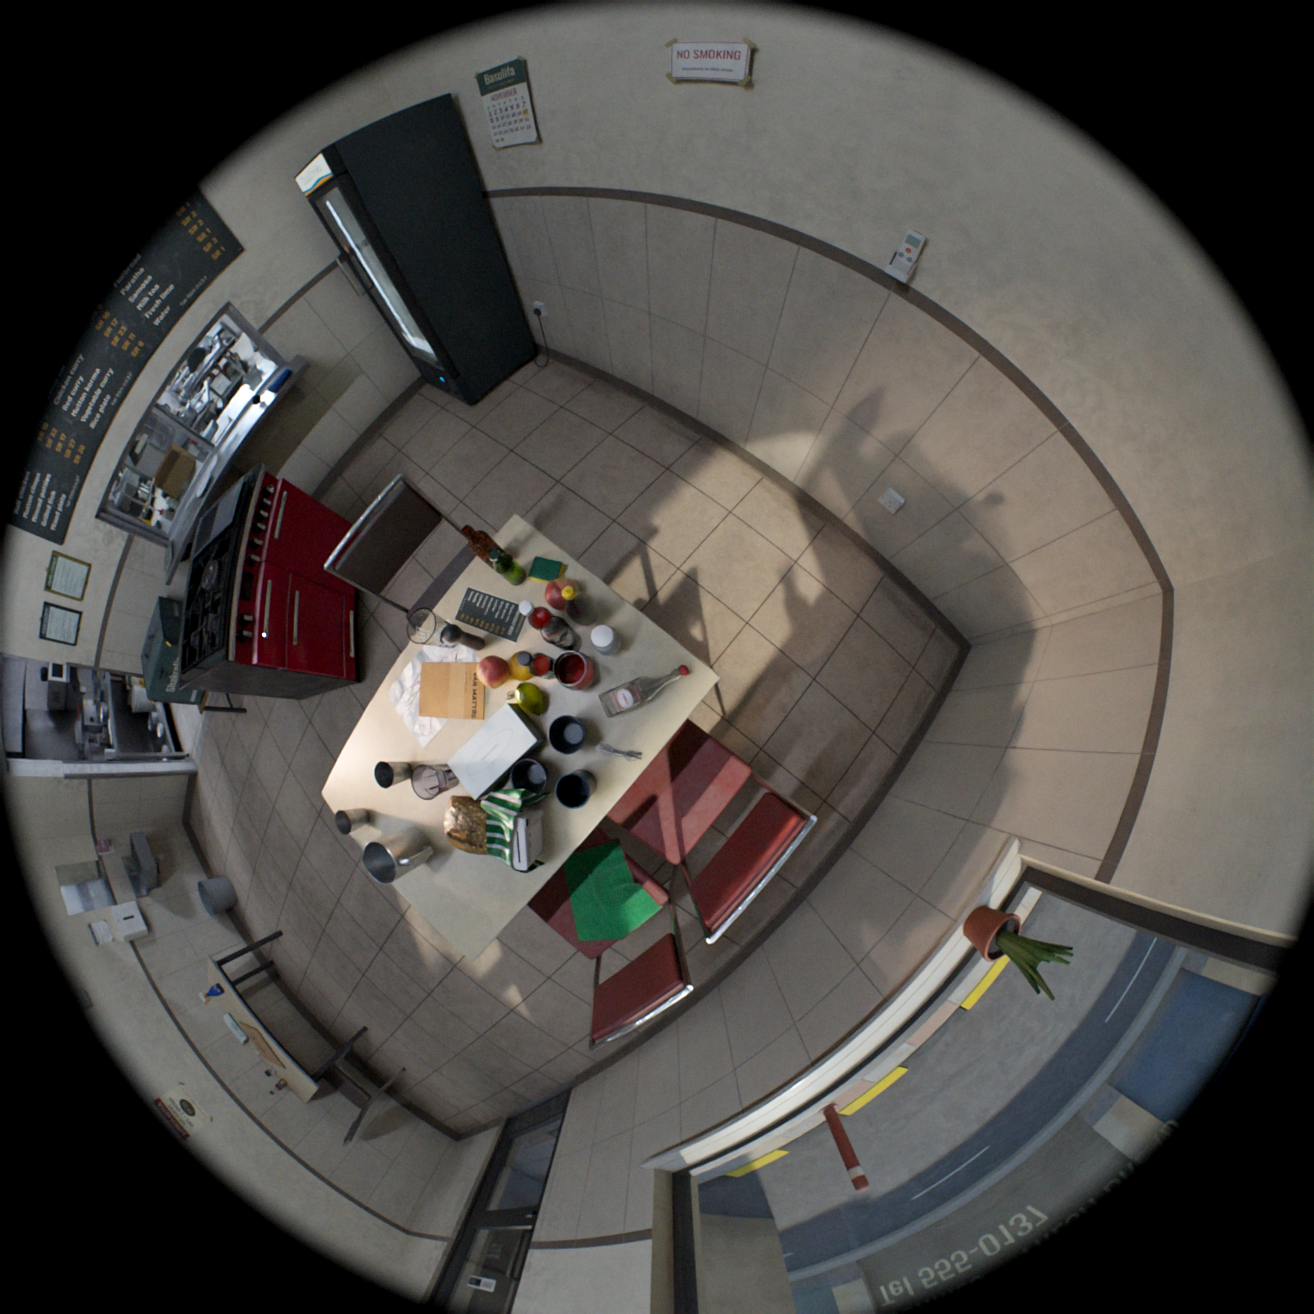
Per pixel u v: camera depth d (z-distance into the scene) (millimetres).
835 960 1017
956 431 845
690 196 572
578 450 1802
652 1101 925
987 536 1067
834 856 1534
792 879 1574
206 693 1209
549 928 1535
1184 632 397
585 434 1815
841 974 939
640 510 1761
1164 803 326
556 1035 1447
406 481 887
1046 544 860
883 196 326
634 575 1723
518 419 1832
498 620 931
